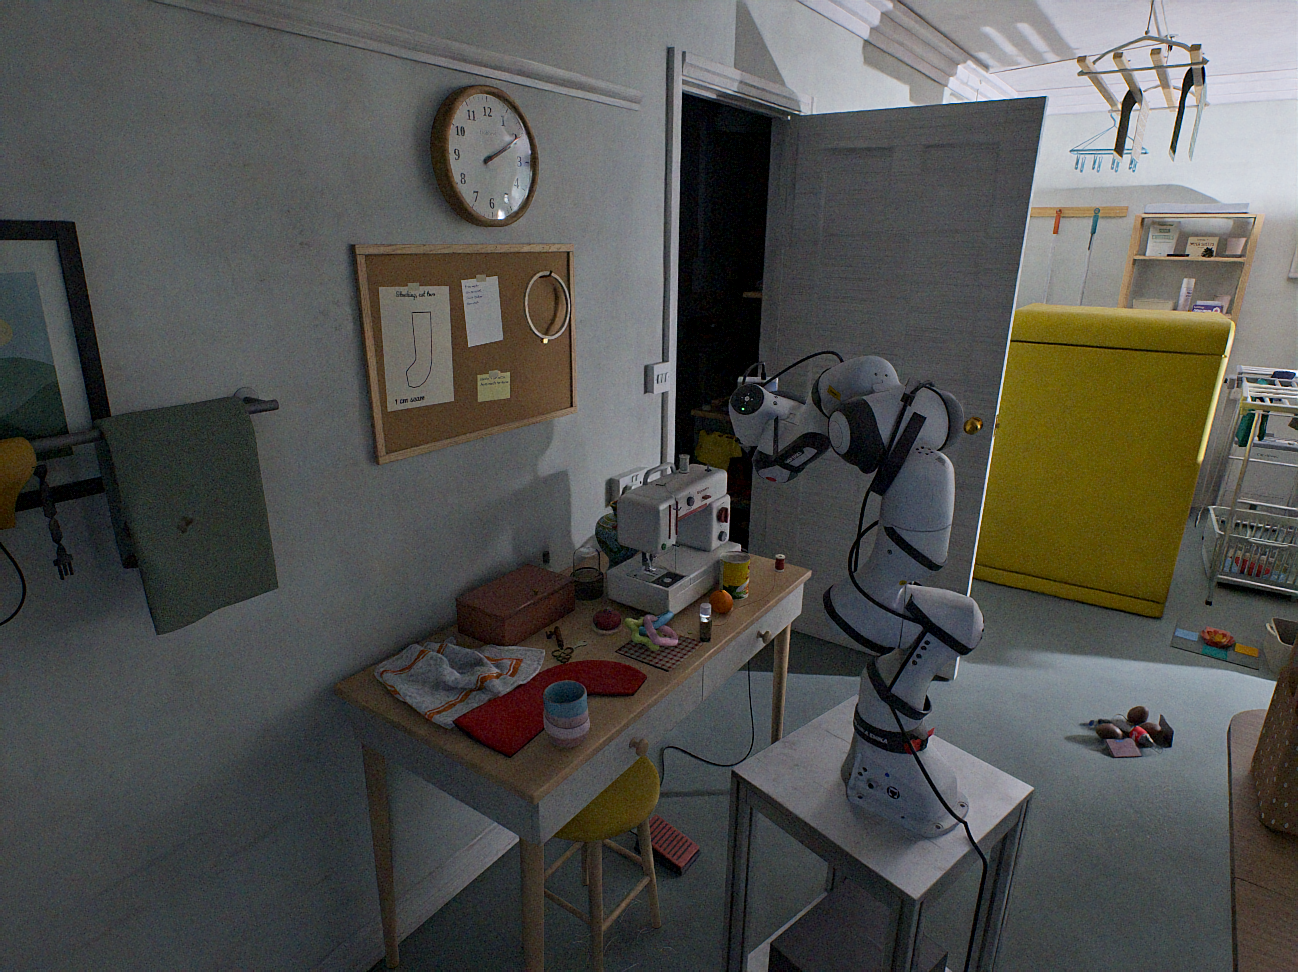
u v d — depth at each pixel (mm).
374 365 1476
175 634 1278
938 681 2932
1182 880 2034
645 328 2204
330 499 1470
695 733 2607
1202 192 4487
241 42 1186
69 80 1023
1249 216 4146
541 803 1286
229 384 1272
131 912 1308
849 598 1278
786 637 2144
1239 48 3662
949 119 2440
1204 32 3391
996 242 2454
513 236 1722
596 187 1917
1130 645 3211
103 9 1038
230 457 1187
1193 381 3133
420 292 1536
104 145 1068
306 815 1566
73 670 1164
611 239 2004
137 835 1291
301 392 1379
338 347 1421
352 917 1722
